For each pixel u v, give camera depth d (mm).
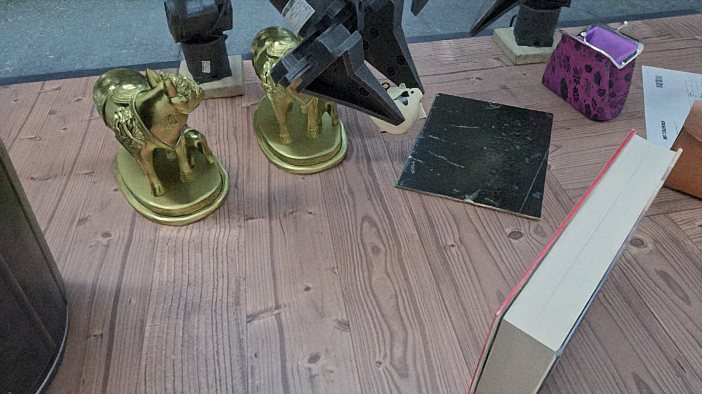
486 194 542
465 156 591
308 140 595
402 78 407
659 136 617
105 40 2415
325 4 345
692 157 511
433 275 469
